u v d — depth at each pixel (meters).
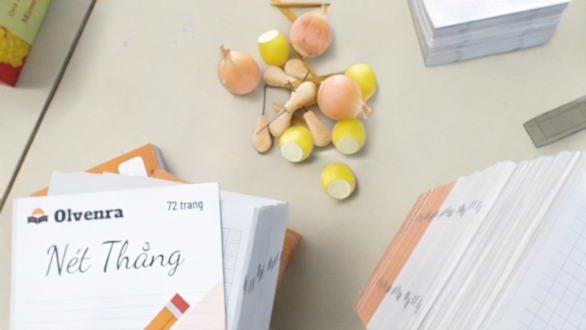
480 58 0.727
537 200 0.309
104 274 0.283
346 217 0.683
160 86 0.752
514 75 0.717
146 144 0.679
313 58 0.746
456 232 0.392
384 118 0.714
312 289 0.662
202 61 0.757
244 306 0.289
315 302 0.657
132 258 0.283
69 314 0.281
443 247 0.403
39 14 0.784
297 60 0.711
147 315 0.276
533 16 0.657
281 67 0.746
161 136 0.731
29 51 0.782
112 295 0.280
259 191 0.700
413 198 0.683
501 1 0.650
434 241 0.438
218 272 0.277
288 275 0.668
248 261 0.282
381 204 0.684
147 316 0.276
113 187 0.295
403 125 0.710
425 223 0.533
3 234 0.711
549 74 0.714
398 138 0.706
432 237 0.464
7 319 0.680
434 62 0.717
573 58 0.717
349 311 0.651
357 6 0.763
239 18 0.772
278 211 0.352
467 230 0.373
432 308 0.356
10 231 0.711
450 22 0.639
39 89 0.765
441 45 0.675
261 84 0.741
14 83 0.765
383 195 0.687
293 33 0.692
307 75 0.689
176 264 0.280
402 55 0.737
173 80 0.753
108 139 0.736
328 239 0.677
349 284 0.660
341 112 0.633
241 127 0.726
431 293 0.363
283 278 0.668
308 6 0.764
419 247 0.483
